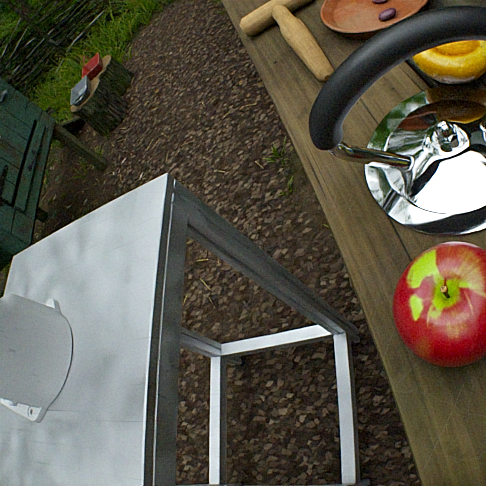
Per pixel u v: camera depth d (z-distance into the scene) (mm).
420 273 218
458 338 192
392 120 334
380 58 209
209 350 1179
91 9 4037
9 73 4600
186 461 1273
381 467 937
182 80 2424
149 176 2128
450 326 195
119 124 2647
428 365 240
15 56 4335
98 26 4264
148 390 407
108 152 2554
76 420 445
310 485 923
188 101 2253
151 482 365
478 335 188
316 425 1096
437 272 211
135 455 375
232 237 666
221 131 1939
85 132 2971
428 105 317
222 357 1227
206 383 1373
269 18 501
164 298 476
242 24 511
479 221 255
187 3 3103
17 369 446
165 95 2457
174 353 462
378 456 956
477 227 254
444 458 206
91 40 3905
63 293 574
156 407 411
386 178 314
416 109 324
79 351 495
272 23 511
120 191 2236
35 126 1967
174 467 402
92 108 2496
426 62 296
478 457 194
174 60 2637
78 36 4111
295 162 1580
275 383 1231
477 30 186
